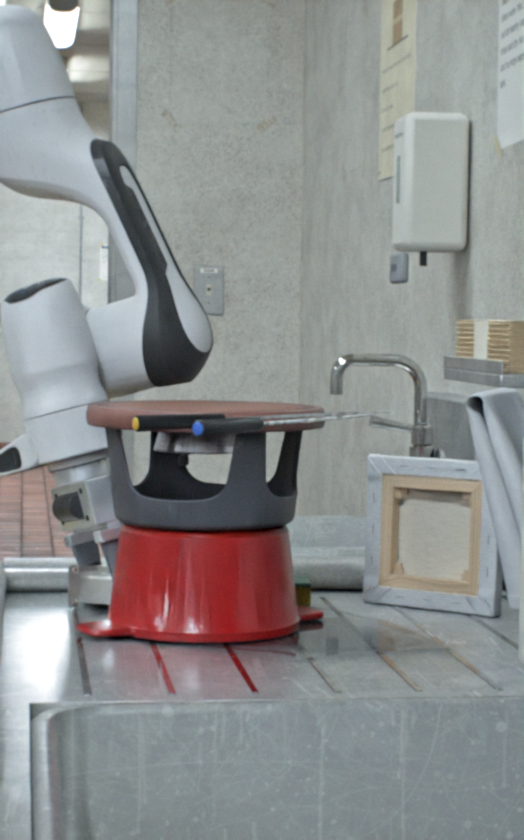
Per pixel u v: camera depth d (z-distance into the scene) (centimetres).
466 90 267.2
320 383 397.0
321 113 397.8
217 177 421.6
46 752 120.2
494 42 251.4
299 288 425.7
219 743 135.6
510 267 242.5
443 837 138.4
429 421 265.7
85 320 179.8
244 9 420.0
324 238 392.8
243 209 422.9
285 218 424.4
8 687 140.9
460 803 138.4
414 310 301.9
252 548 161.3
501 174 247.3
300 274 425.5
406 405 307.2
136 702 136.6
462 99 269.6
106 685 142.2
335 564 192.6
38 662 151.1
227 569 160.1
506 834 139.1
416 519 183.6
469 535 180.2
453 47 275.5
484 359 209.0
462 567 180.7
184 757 135.3
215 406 165.9
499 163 248.4
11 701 135.8
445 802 138.3
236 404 170.2
